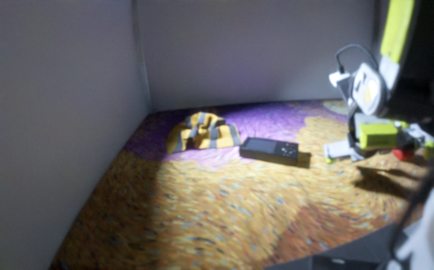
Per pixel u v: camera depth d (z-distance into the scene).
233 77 0.809
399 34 0.109
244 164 0.418
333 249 0.169
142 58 0.704
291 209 0.287
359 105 0.209
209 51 0.746
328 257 0.155
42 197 0.202
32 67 0.194
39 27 0.195
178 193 0.341
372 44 0.784
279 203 0.303
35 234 0.171
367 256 0.150
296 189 0.330
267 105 0.821
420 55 0.105
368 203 0.269
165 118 0.738
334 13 0.704
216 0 0.650
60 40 0.252
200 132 0.530
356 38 0.767
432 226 0.059
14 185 0.156
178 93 0.813
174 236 0.253
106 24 0.423
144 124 0.692
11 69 0.155
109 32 0.446
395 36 0.116
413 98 0.130
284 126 0.599
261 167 0.403
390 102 0.139
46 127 0.229
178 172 0.403
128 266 0.202
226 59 0.770
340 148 0.311
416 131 0.276
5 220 0.130
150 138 0.572
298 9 0.691
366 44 0.784
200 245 0.238
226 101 0.857
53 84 0.245
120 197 0.329
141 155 0.477
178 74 0.775
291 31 0.736
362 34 0.758
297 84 0.856
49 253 0.186
